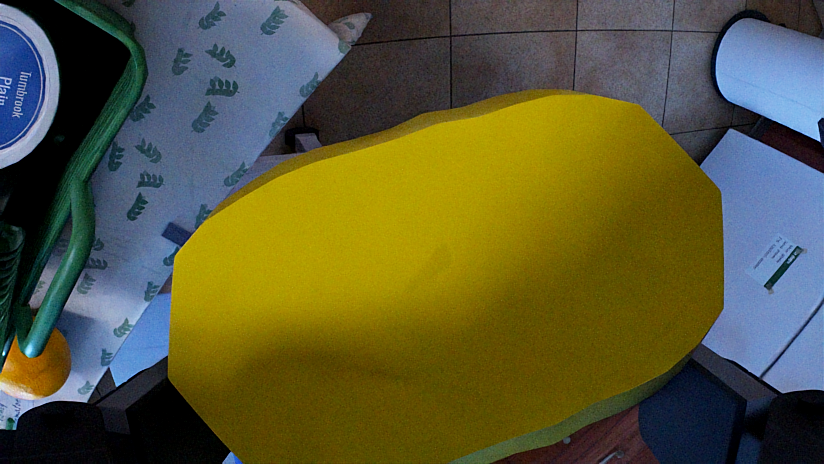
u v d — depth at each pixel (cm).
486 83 131.0
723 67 149.7
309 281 7.6
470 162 7.9
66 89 34.0
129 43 22.3
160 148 39.4
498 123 8.0
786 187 139.7
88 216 22.8
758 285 133.3
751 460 6.0
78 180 24.3
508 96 8.7
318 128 121.6
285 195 7.8
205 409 7.3
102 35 33.3
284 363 7.4
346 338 7.5
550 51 132.7
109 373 129.8
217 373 7.4
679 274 7.7
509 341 7.5
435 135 8.0
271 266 7.7
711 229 7.8
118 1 33.0
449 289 7.6
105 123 25.9
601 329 7.5
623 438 148.4
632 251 7.7
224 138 41.0
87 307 42.7
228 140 41.2
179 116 38.8
